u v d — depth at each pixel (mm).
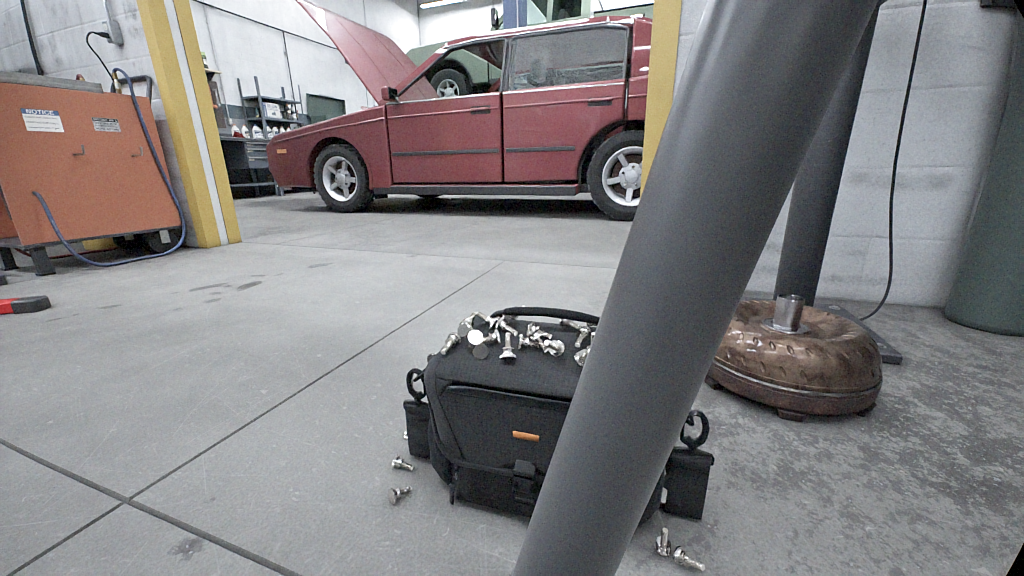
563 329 559
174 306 1360
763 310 862
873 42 1090
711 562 458
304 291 1492
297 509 542
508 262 1855
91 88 1878
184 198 2306
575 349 504
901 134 1015
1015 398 749
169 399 809
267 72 6854
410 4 10343
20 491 584
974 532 486
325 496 562
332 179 3986
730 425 691
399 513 532
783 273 1036
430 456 566
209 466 624
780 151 51
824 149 920
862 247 1221
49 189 1778
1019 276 965
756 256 58
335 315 1246
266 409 768
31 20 2367
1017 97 931
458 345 516
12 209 1682
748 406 743
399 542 491
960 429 671
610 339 66
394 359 956
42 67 2445
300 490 573
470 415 474
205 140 2288
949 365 873
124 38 2123
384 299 1384
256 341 1071
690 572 448
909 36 1062
